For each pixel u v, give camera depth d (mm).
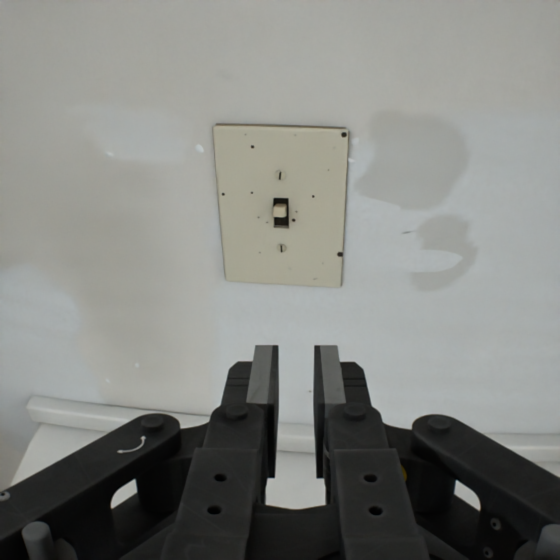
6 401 604
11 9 347
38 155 415
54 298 500
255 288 467
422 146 379
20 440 649
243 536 85
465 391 512
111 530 111
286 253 439
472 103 358
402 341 484
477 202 399
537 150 369
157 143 400
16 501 98
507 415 527
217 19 343
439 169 387
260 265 448
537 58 333
